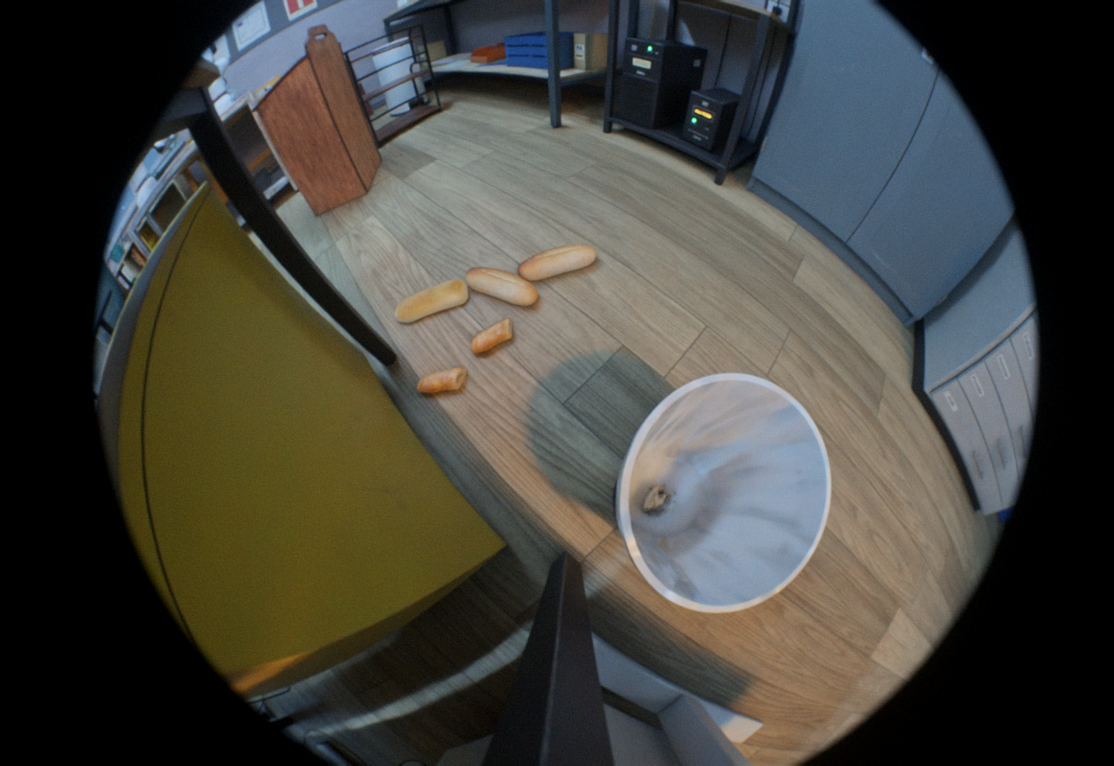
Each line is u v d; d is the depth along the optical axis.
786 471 0.336
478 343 0.656
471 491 0.549
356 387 0.415
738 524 0.398
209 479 0.066
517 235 0.846
